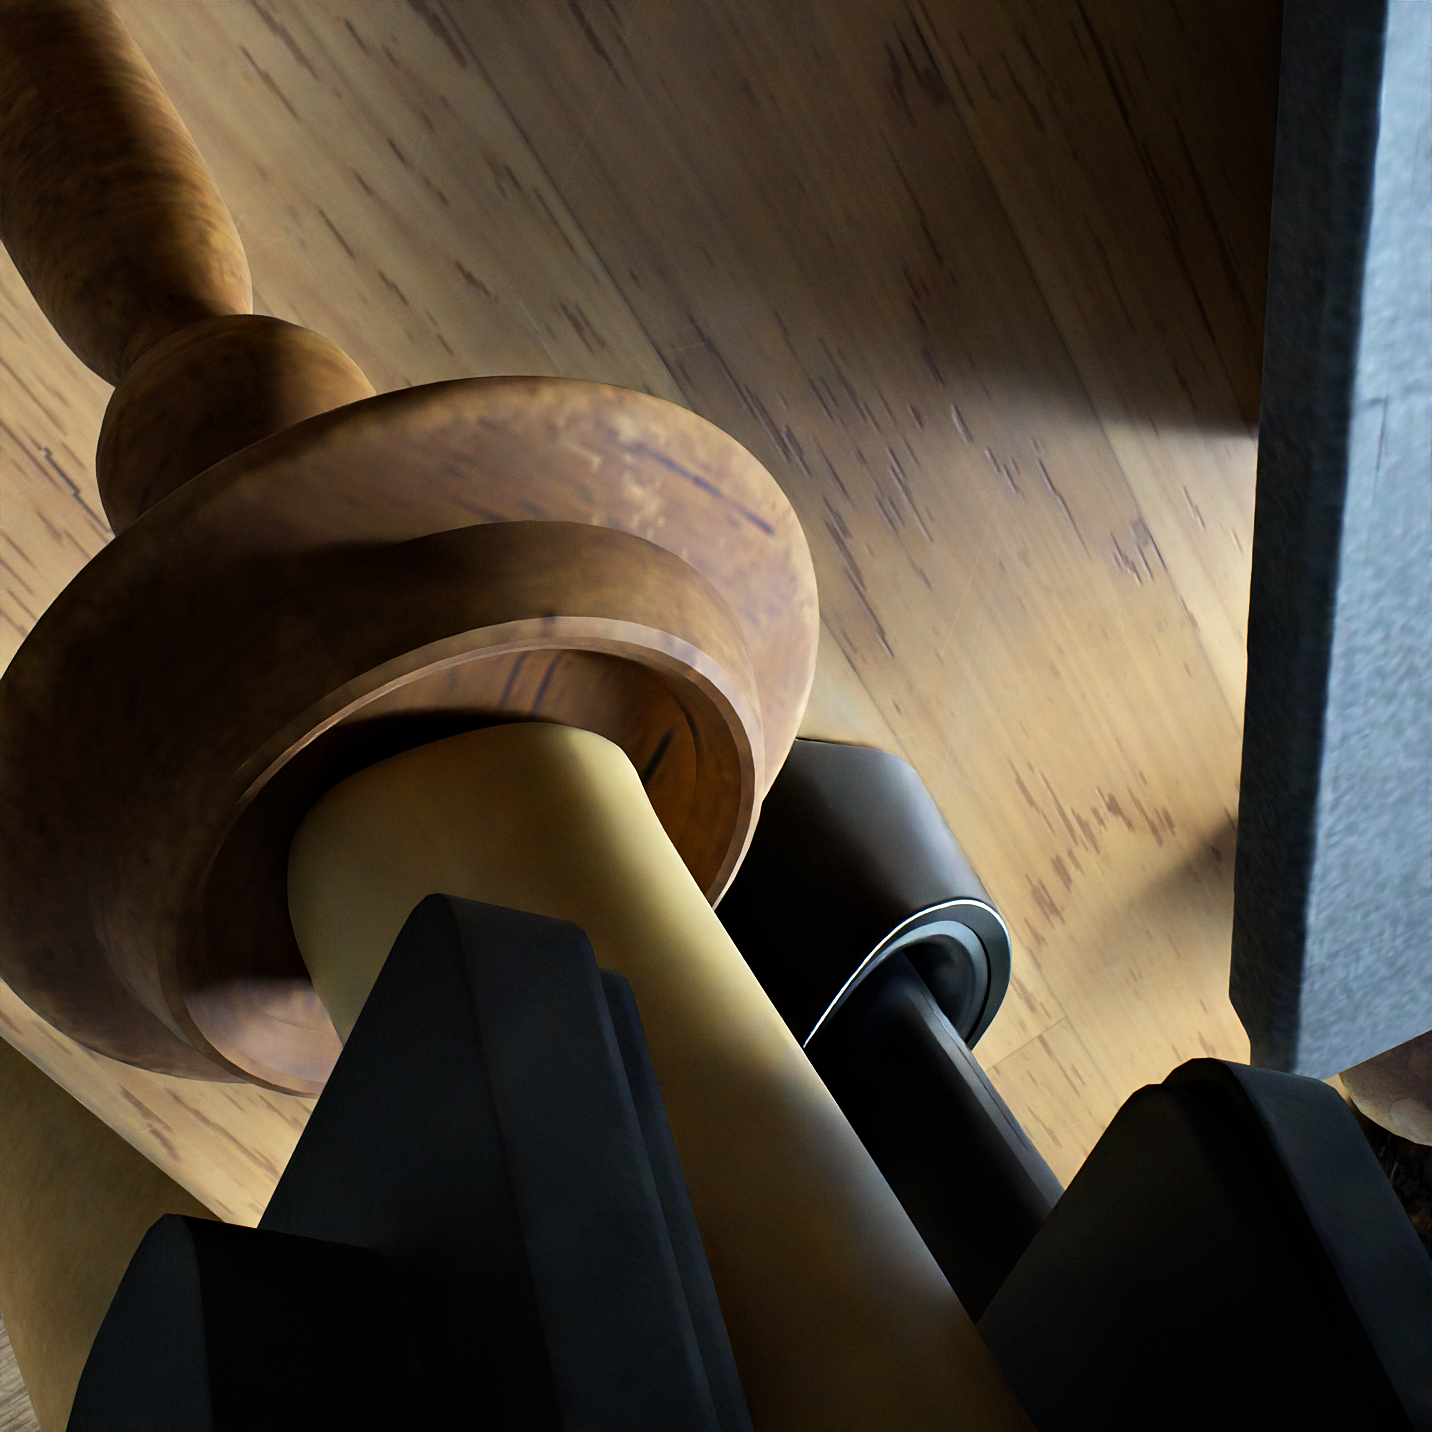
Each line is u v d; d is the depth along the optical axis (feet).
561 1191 0.287
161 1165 1.172
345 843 0.389
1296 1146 0.345
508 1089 0.297
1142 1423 0.341
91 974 0.418
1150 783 1.278
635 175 0.959
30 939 0.413
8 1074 4.676
